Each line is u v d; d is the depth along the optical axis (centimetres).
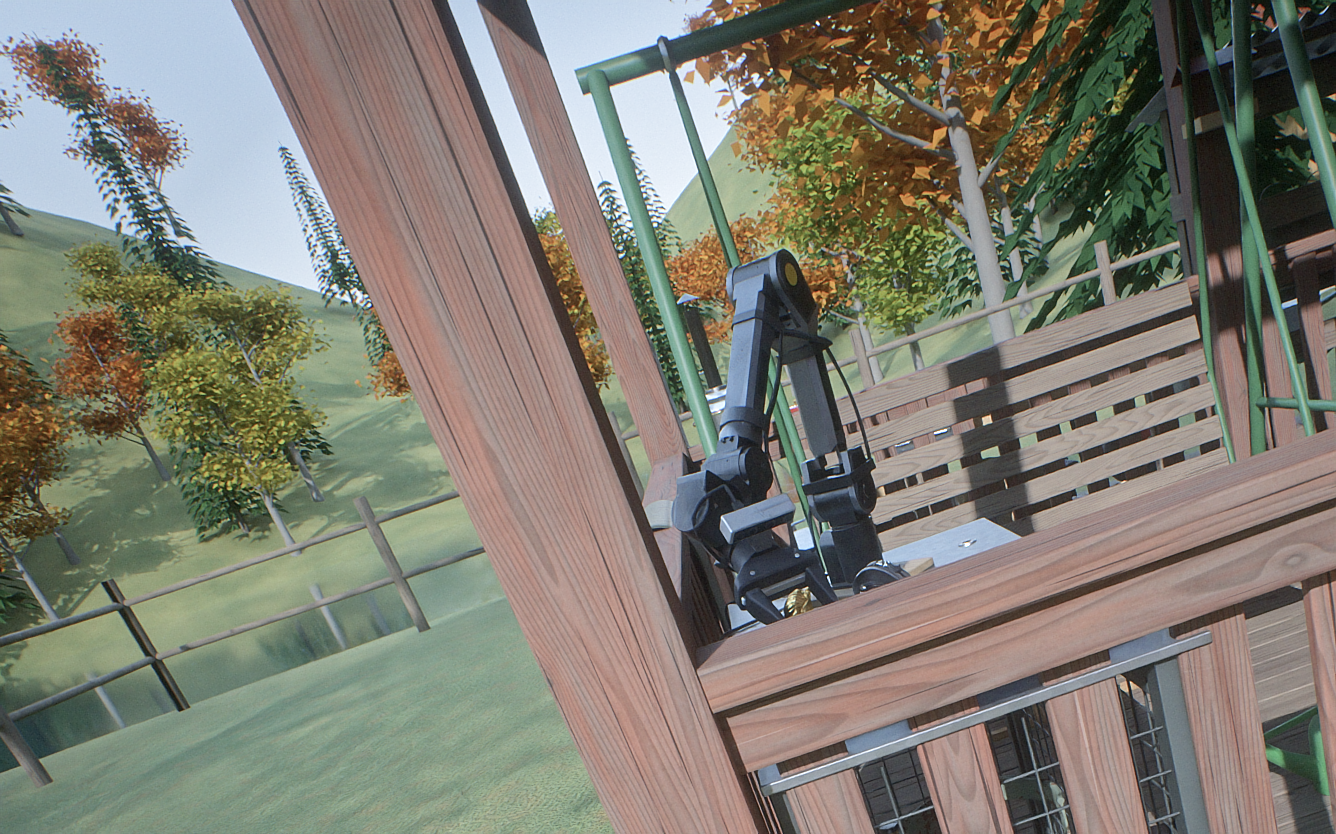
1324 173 257.7
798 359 154.0
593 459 87.3
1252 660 316.8
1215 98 327.1
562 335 84.0
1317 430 370.5
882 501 304.1
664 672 94.3
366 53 75.8
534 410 85.4
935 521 306.6
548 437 86.2
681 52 245.1
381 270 80.4
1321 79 342.5
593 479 87.8
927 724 107.0
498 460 86.2
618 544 89.9
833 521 163.1
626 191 245.9
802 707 100.0
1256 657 317.9
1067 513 310.0
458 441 85.3
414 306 81.6
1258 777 115.2
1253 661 316.0
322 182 78.1
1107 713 109.7
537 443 86.2
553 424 85.9
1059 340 300.8
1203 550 100.8
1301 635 322.6
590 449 87.0
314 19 74.8
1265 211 353.8
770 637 98.2
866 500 160.7
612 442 92.1
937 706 102.2
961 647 100.4
